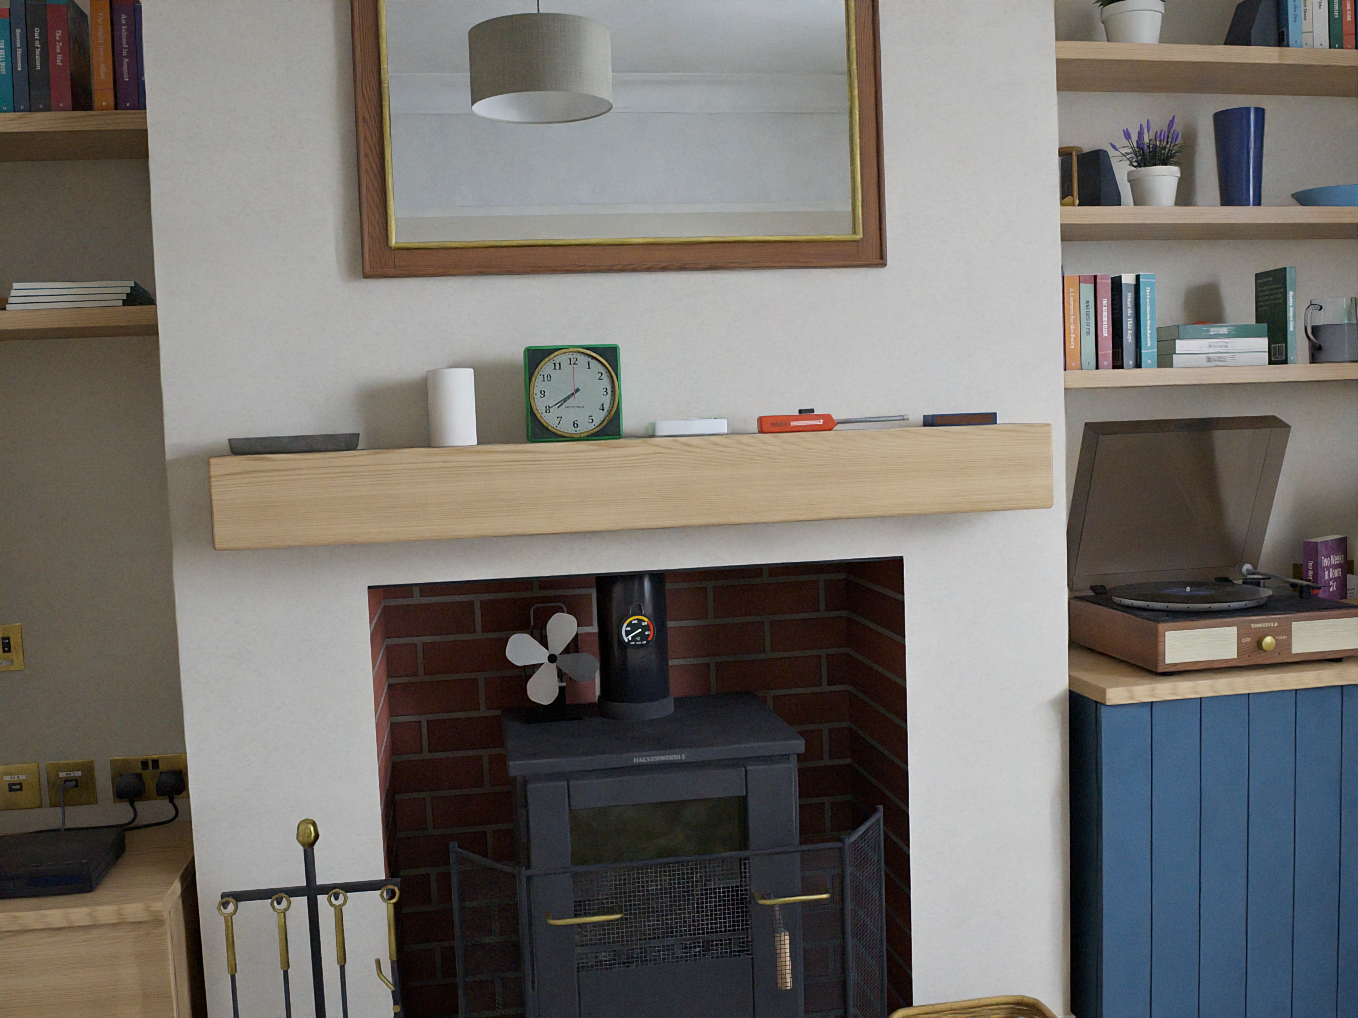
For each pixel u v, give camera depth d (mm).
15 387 2346
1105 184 2507
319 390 2085
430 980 2538
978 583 2283
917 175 2217
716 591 2577
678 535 2193
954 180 2228
